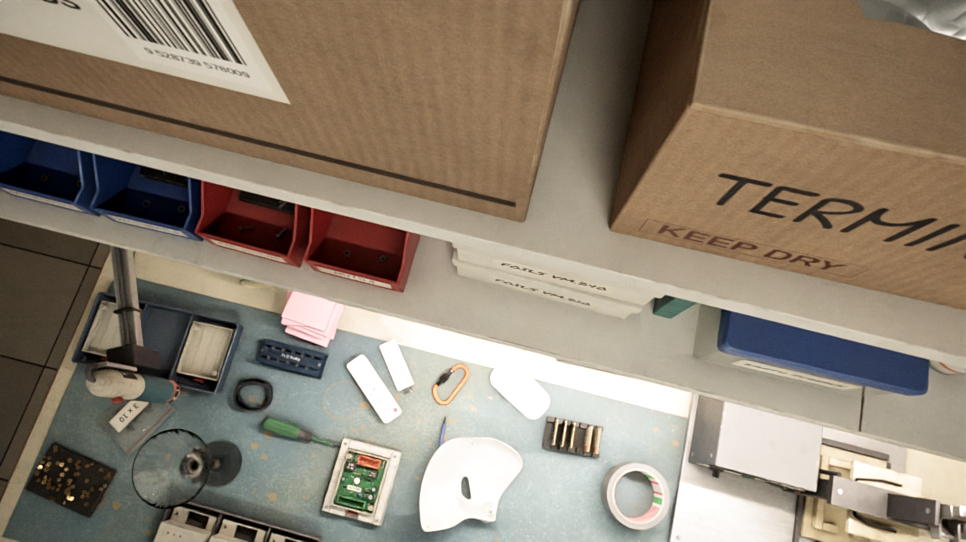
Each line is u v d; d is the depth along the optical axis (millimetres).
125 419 1042
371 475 1009
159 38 253
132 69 288
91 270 2042
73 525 1015
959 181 228
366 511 1009
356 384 1078
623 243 354
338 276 686
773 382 676
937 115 220
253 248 662
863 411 670
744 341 585
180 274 1122
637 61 383
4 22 275
